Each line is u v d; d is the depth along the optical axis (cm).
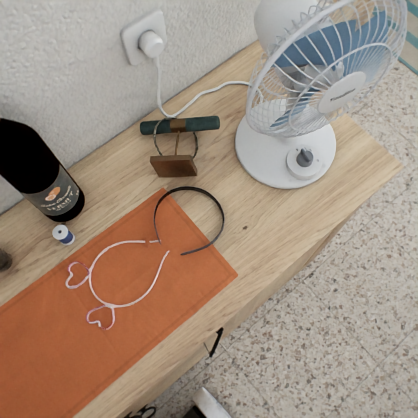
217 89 91.1
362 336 153.3
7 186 77.1
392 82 194.5
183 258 77.7
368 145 86.0
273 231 79.4
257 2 86.3
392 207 171.7
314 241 78.6
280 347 152.3
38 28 56.8
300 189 82.6
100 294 75.4
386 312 156.3
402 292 158.9
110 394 69.5
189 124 82.9
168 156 78.1
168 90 88.5
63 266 77.4
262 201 81.7
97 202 82.1
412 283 160.1
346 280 160.9
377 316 155.8
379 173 83.6
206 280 76.1
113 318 73.0
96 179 84.0
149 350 71.8
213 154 85.7
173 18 73.2
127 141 87.1
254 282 75.9
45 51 60.4
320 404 145.2
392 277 161.1
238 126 86.4
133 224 80.3
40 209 74.4
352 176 83.4
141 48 70.3
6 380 70.3
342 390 146.7
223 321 73.5
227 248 78.3
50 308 74.7
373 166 84.2
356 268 162.6
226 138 87.1
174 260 77.6
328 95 57.1
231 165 84.7
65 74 66.3
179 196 82.4
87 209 81.6
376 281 160.6
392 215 170.4
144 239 78.9
